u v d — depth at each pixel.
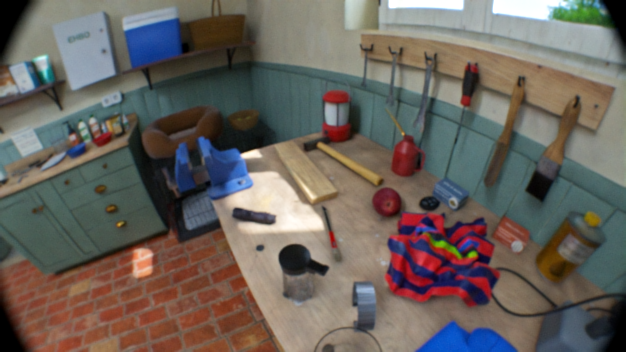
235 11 1.433
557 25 0.281
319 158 0.736
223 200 0.567
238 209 0.499
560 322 0.182
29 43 0.659
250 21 1.485
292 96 1.290
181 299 1.130
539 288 0.288
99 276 1.138
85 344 0.723
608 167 0.220
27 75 0.658
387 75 0.687
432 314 0.303
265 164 0.712
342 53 0.823
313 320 0.316
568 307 0.176
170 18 0.980
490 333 0.238
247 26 1.557
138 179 1.221
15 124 0.778
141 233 1.382
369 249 0.434
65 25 0.697
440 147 0.604
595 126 0.218
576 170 0.277
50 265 0.954
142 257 1.357
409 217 0.448
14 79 0.617
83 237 1.080
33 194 0.761
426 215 0.423
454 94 0.512
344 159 0.685
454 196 0.498
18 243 0.755
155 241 1.504
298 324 0.310
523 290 0.296
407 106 0.659
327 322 0.312
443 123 0.568
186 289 1.195
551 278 0.286
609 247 0.228
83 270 1.147
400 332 0.286
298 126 1.350
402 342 0.272
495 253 0.385
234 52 1.467
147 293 1.119
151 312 1.014
